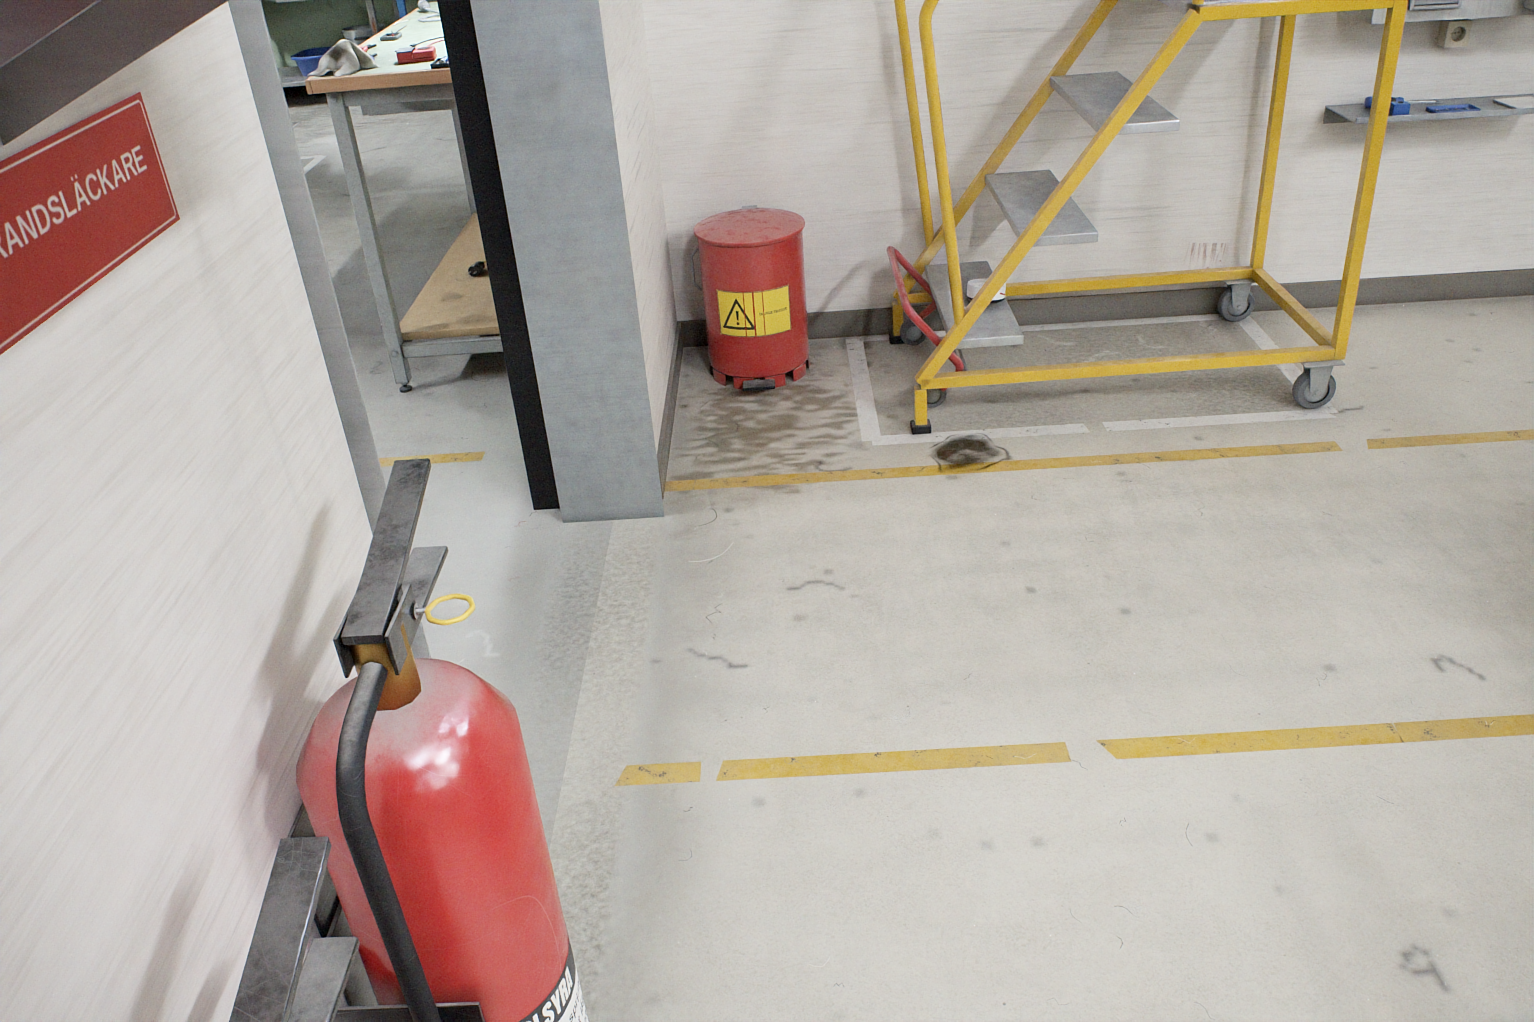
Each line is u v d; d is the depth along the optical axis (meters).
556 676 2.326
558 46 2.271
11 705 0.503
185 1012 0.625
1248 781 1.962
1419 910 1.718
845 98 3.293
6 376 0.513
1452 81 3.265
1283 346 3.380
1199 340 3.452
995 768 2.030
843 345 3.591
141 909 0.591
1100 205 3.447
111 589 0.583
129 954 0.578
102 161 0.593
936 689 2.216
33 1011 0.503
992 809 1.950
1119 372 2.992
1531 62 3.238
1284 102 3.214
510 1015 0.786
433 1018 0.730
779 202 3.442
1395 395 3.082
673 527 2.768
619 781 2.065
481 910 0.733
